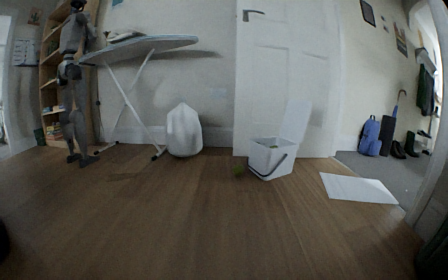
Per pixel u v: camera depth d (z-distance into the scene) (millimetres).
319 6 652
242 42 803
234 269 293
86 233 306
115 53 805
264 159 698
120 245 314
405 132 1075
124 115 1217
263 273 275
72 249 226
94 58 768
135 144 1253
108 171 733
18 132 694
